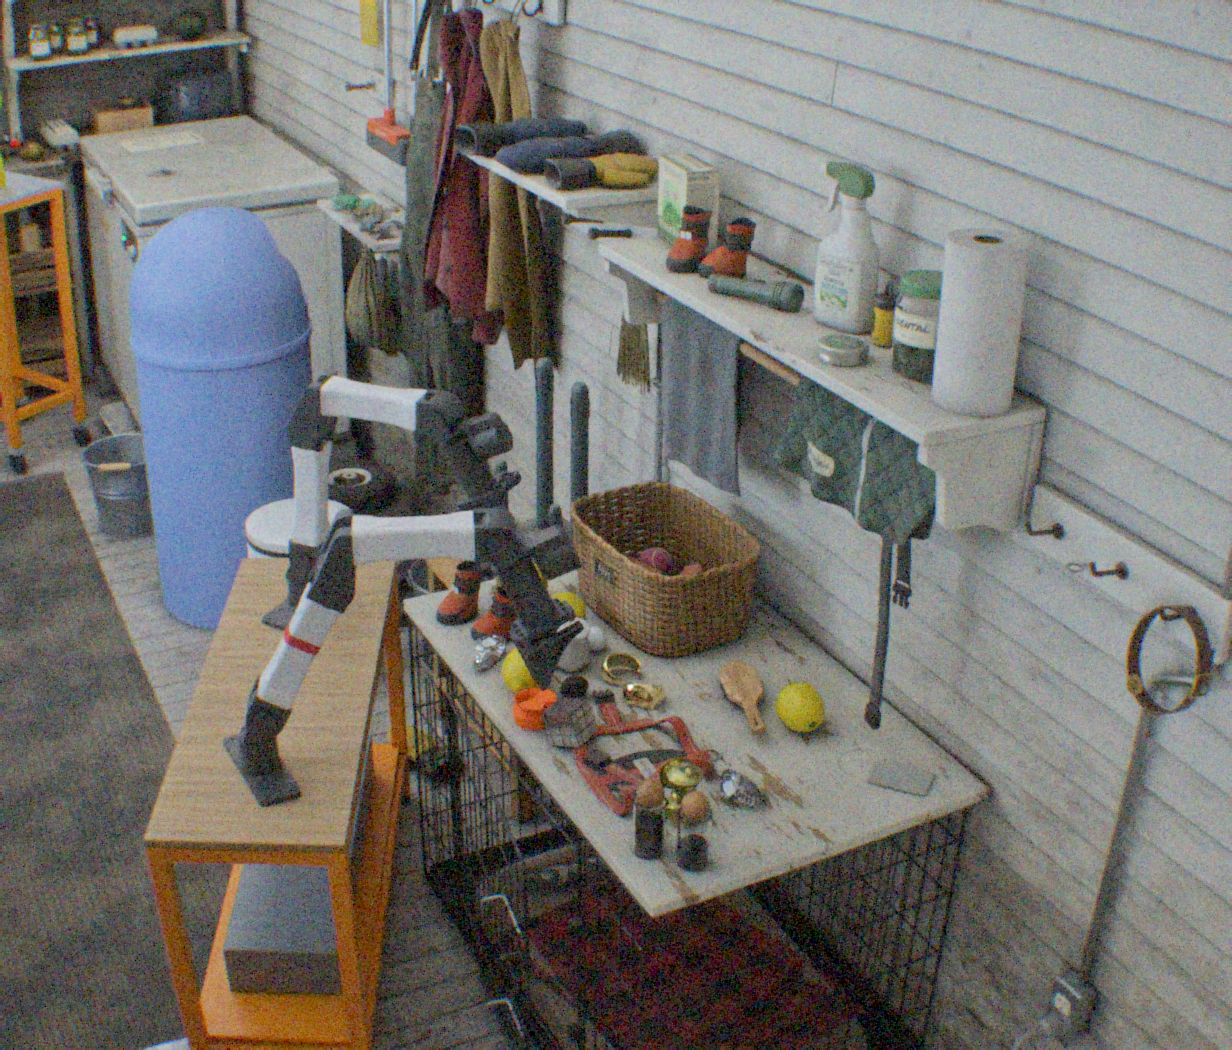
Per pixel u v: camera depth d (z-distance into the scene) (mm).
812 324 2368
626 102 3000
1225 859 1917
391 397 2667
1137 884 2088
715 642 2711
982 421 2036
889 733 2484
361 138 4519
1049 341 2057
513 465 3897
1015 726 2279
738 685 2550
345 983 2396
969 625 2344
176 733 3534
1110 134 1871
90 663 3791
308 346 3868
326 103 4761
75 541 4386
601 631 2685
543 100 3338
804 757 2421
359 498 4354
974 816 2414
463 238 3512
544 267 3446
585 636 2608
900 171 2278
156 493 3873
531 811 3282
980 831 2404
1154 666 1987
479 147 2988
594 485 3479
